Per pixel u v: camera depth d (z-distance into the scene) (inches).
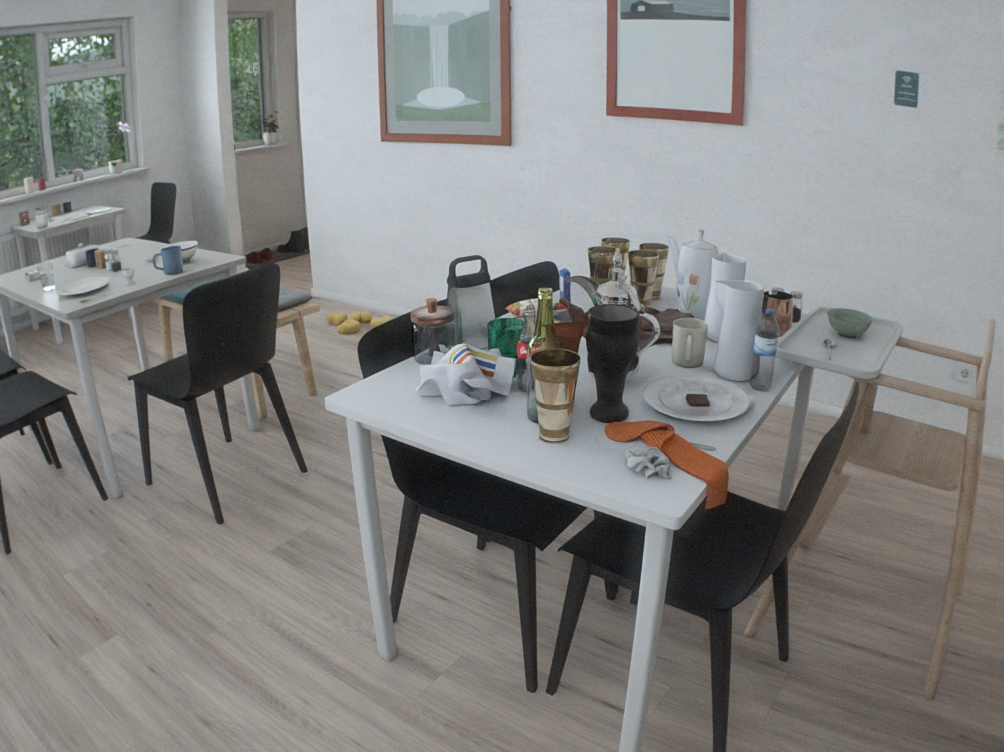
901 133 99.31
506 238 149.53
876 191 104.91
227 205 202.75
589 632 75.09
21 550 83.96
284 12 221.81
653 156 125.32
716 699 55.17
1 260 161.10
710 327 70.83
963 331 103.29
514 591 81.71
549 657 71.70
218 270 104.45
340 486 102.89
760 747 58.94
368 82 156.62
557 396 50.47
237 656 70.35
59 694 61.70
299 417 123.60
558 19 125.96
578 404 58.48
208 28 183.37
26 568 80.50
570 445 52.18
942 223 100.14
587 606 79.06
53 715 58.94
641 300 80.36
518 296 86.85
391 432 56.04
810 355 63.89
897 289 107.99
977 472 68.57
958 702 60.12
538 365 49.79
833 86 103.03
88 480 102.16
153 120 193.94
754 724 61.65
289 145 239.89
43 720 58.09
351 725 62.70
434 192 156.31
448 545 90.03
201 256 110.21
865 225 107.83
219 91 189.72
